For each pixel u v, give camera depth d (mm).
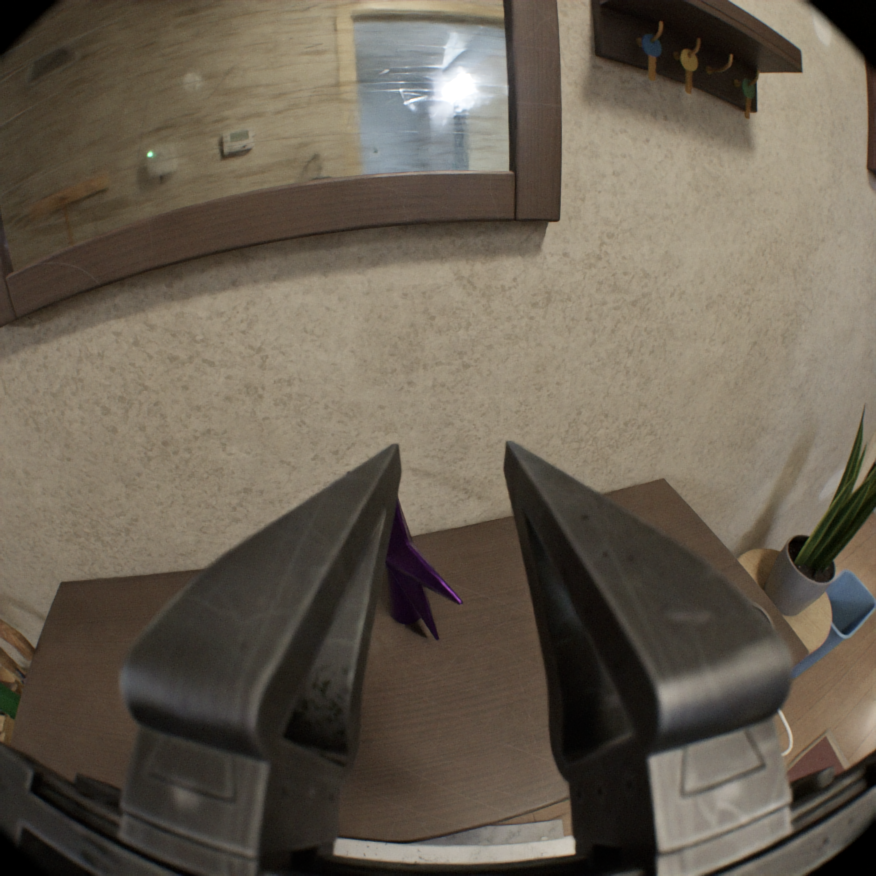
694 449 583
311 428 413
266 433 404
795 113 289
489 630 398
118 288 285
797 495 833
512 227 343
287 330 352
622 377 468
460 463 484
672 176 334
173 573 460
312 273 329
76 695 297
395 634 399
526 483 85
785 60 186
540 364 433
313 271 328
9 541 383
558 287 386
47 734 246
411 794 263
